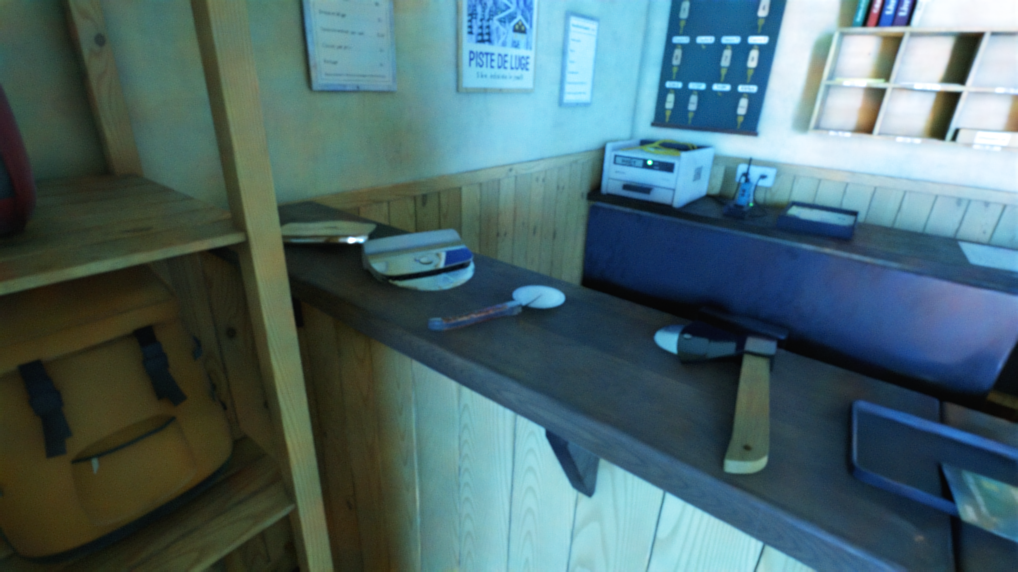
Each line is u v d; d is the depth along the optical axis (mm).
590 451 468
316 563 815
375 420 933
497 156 1678
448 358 560
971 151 1737
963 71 1686
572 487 633
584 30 1866
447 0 1326
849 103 1905
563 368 536
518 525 752
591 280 850
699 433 446
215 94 523
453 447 798
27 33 724
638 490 584
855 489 391
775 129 2090
